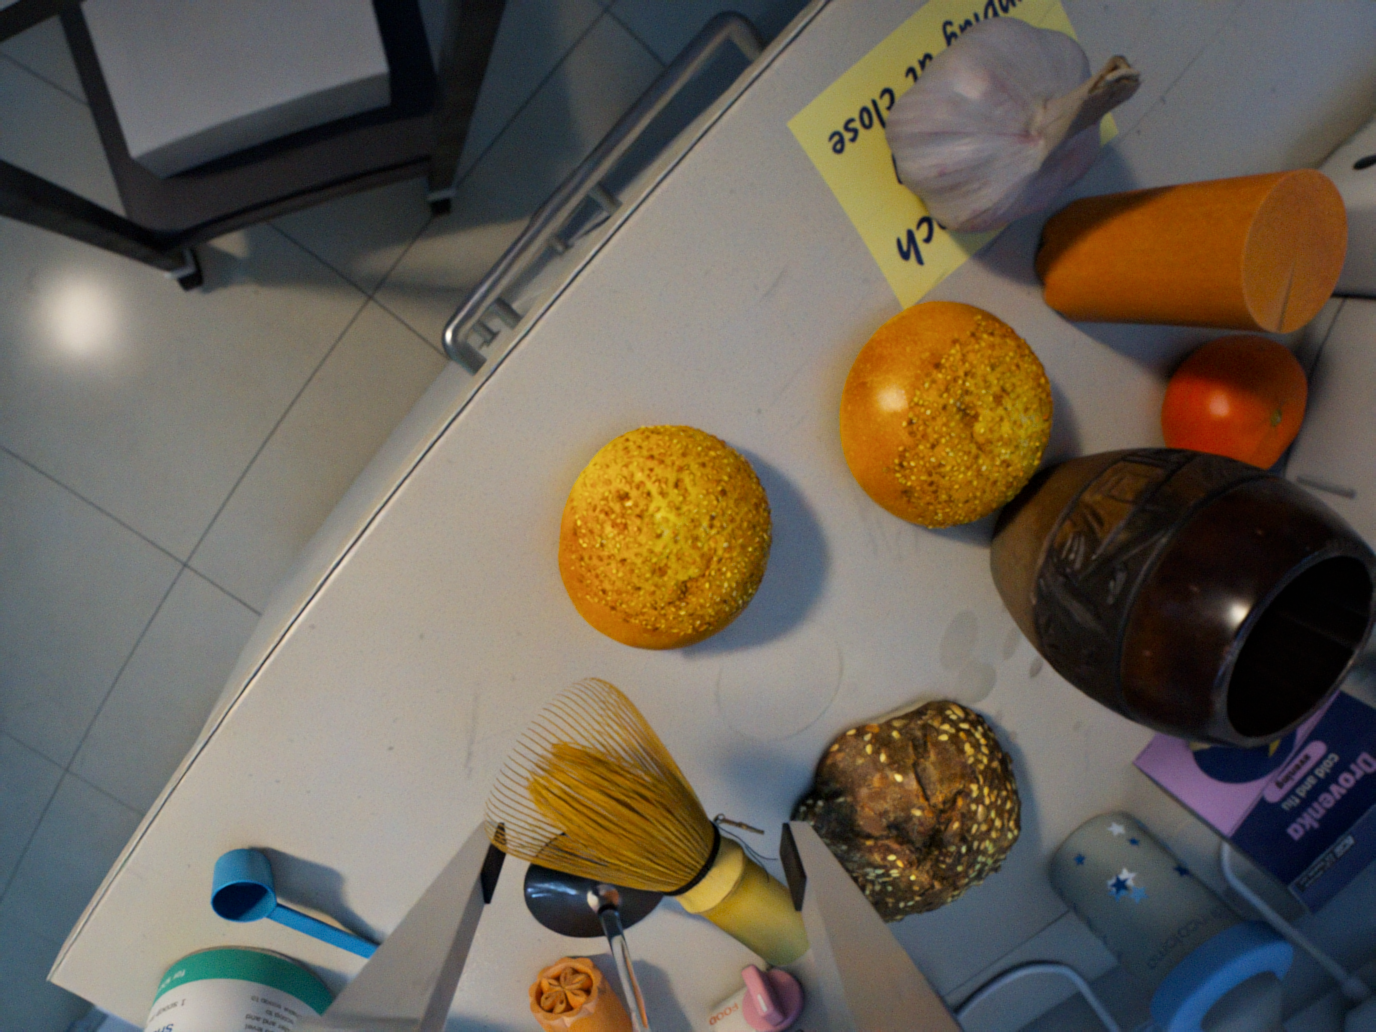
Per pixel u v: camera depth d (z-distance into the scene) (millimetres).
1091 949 337
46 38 606
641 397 195
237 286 828
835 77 128
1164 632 136
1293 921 260
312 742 282
